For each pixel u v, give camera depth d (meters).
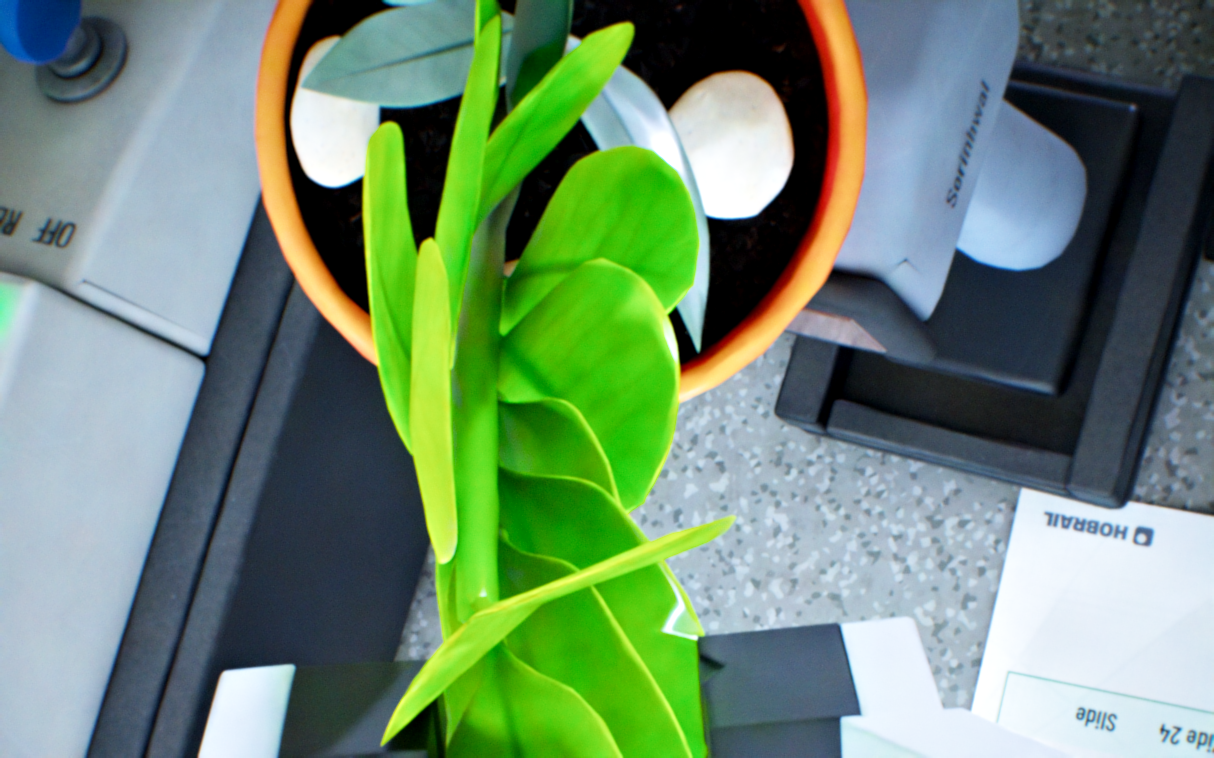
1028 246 0.679
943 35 0.532
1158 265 0.683
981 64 0.545
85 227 0.633
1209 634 0.689
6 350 0.616
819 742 0.160
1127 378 0.682
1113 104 0.698
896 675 0.163
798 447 0.741
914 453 0.709
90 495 0.659
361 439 0.721
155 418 0.676
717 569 0.745
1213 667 0.687
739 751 0.160
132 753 0.685
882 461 0.731
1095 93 0.711
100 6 0.660
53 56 0.637
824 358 0.714
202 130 0.659
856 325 0.542
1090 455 0.683
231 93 0.666
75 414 0.644
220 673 0.687
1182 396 0.702
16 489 0.630
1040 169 0.660
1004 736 0.154
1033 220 0.668
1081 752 0.697
